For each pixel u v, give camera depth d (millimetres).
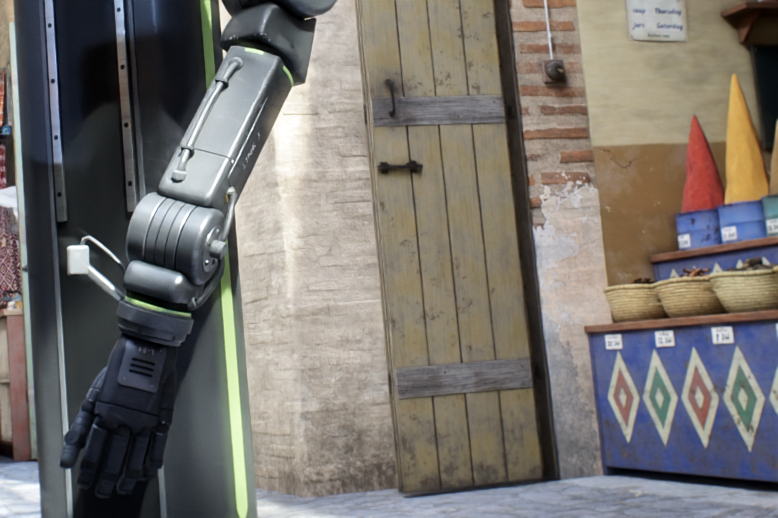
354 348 4659
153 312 1202
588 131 4707
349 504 4245
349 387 4629
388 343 4380
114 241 1448
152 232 1206
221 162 1238
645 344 4260
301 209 4681
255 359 4957
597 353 4517
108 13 1479
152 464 1204
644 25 4826
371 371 4660
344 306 4668
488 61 4606
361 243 4725
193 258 1195
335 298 4663
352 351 4656
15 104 7687
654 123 4776
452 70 4564
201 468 1381
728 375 3884
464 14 4610
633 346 4322
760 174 4373
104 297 1448
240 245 5092
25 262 7562
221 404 1403
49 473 1463
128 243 1214
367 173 4766
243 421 1433
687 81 4842
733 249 4264
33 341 1494
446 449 4347
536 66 4690
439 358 4390
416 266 4419
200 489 1378
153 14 1451
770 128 4890
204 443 1385
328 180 4720
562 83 4708
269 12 1315
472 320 4440
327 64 4790
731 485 3979
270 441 4849
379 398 4656
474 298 4455
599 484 4268
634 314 4391
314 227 4684
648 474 4441
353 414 4620
